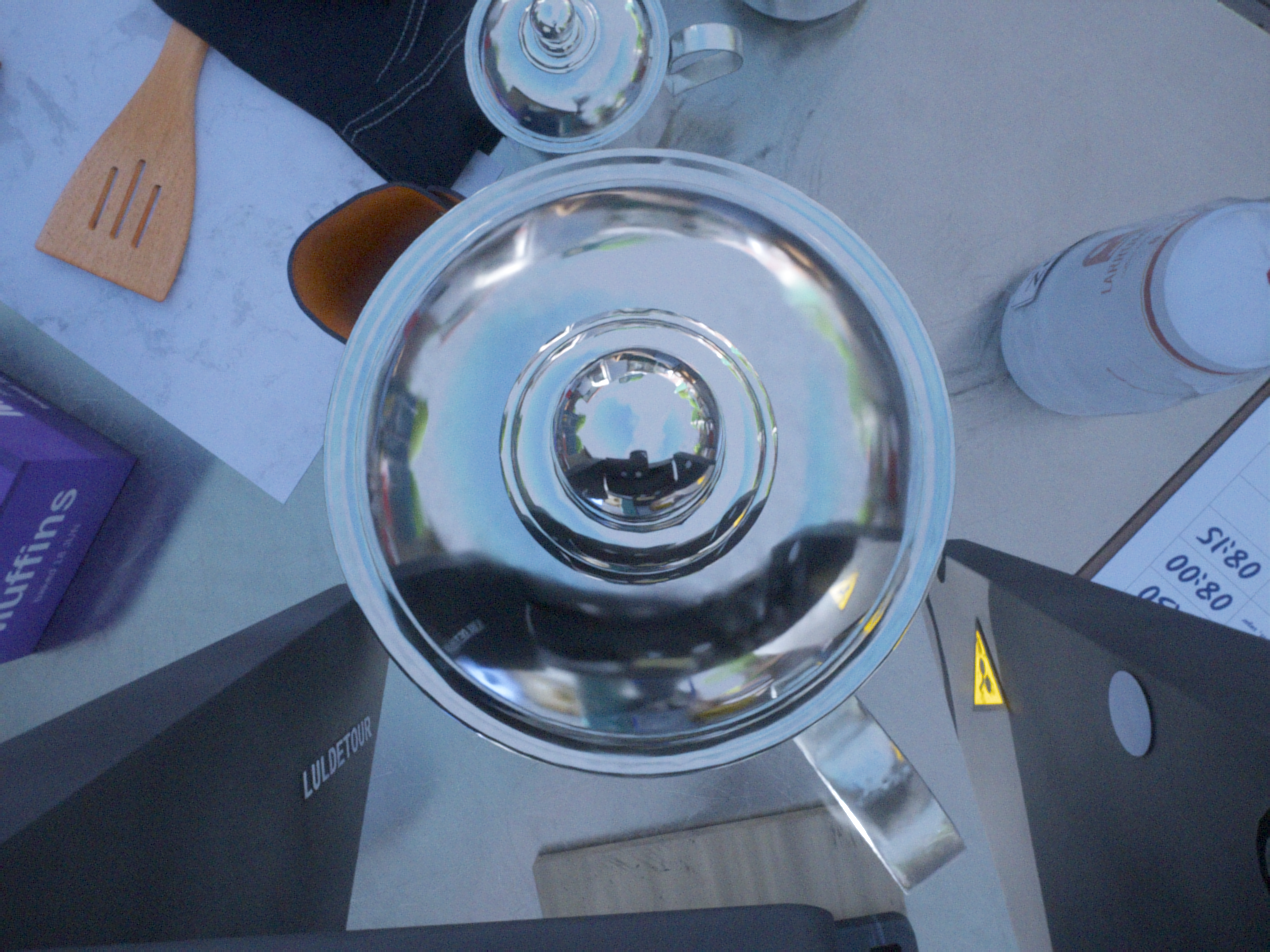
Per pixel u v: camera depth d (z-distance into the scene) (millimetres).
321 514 507
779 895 479
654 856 484
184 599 516
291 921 105
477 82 412
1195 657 80
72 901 68
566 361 114
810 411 117
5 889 61
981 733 122
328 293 397
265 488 508
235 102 502
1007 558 127
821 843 476
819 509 117
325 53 494
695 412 96
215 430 510
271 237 503
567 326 117
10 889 62
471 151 481
